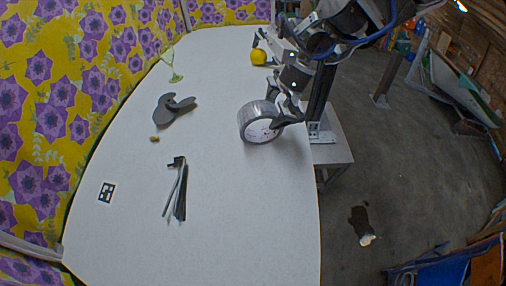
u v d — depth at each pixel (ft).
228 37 3.096
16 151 0.539
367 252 2.421
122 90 2.034
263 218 1.008
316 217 0.961
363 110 4.944
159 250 0.905
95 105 1.547
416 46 7.243
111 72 1.757
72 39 0.982
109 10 1.355
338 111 5.002
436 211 2.285
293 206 1.031
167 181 1.234
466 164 2.540
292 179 1.151
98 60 1.493
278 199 1.075
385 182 3.309
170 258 0.873
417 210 2.569
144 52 2.408
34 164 0.733
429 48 2.599
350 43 0.576
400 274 1.536
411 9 0.267
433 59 2.734
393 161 3.611
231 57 2.417
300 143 1.331
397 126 4.345
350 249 2.576
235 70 2.138
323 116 2.359
